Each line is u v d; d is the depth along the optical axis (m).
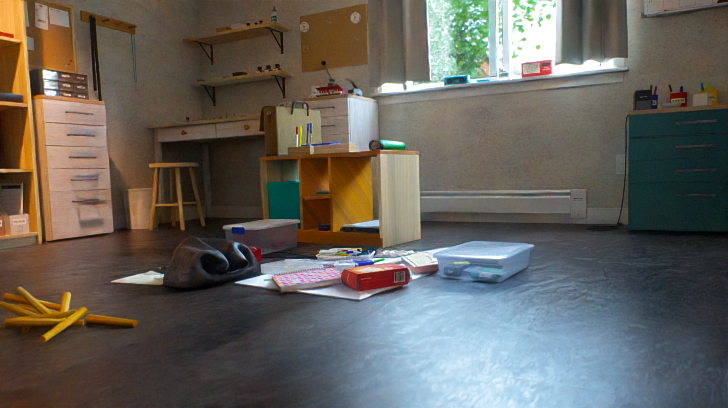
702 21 2.852
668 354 0.992
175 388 0.906
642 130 2.671
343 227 2.613
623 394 0.827
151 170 4.072
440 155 3.591
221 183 4.505
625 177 2.903
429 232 3.003
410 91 3.610
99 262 2.298
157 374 0.973
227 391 0.887
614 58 3.053
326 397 0.851
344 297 1.501
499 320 1.245
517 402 0.811
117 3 3.801
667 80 2.948
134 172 3.937
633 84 3.027
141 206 3.713
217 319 1.332
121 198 3.841
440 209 3.551
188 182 4.403
